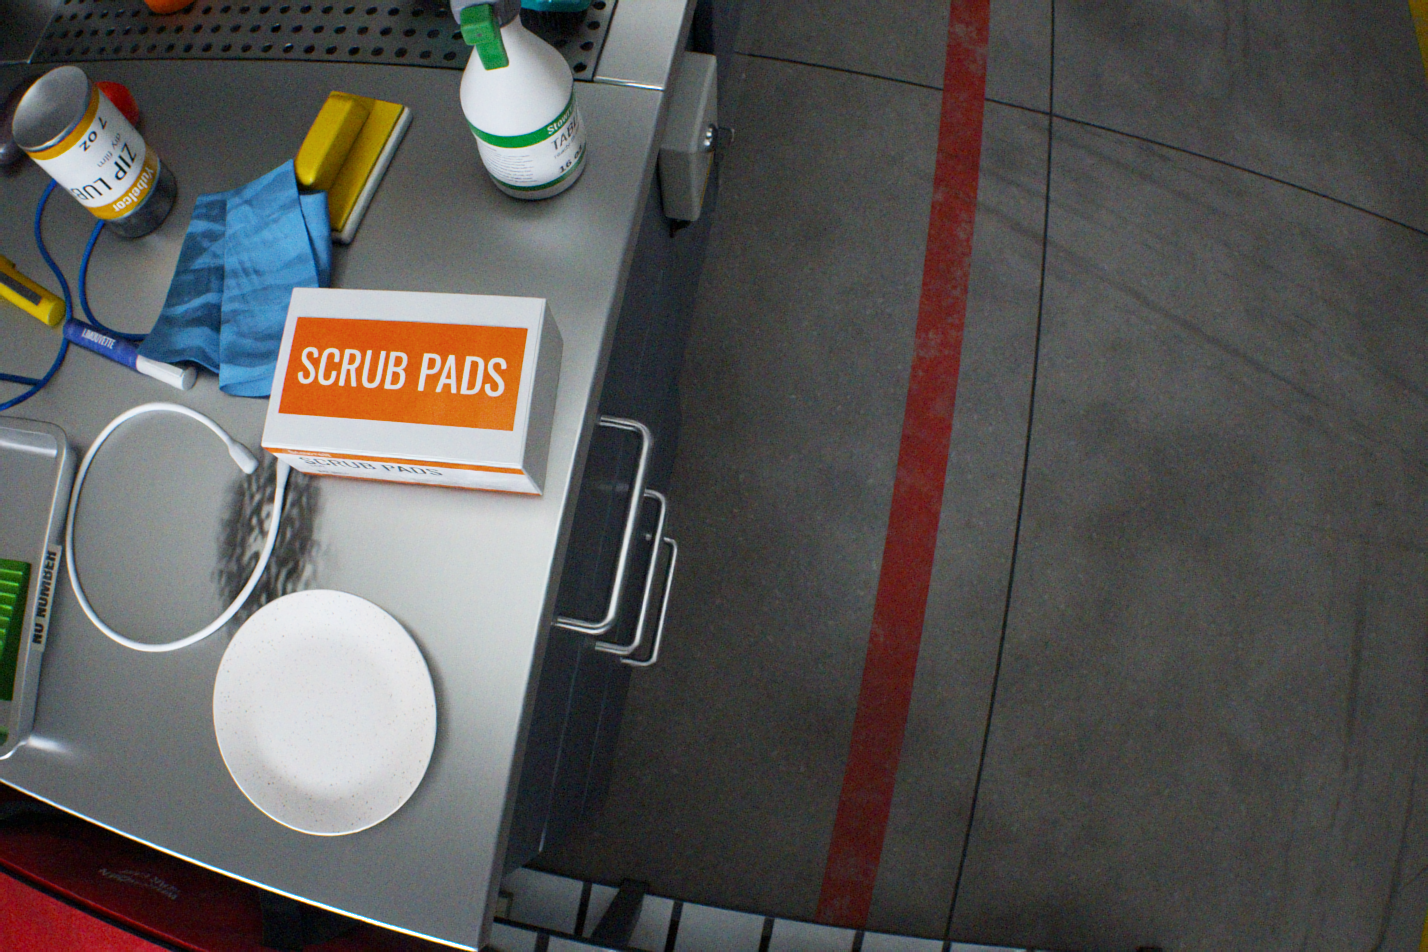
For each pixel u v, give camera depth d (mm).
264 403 658
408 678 604
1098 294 1614
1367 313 1601
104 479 650
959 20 1738
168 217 693
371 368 584
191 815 599
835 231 1646
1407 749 1430
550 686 762
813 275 1630
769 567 1532
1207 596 1502
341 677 610
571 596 788
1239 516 1528
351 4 730
